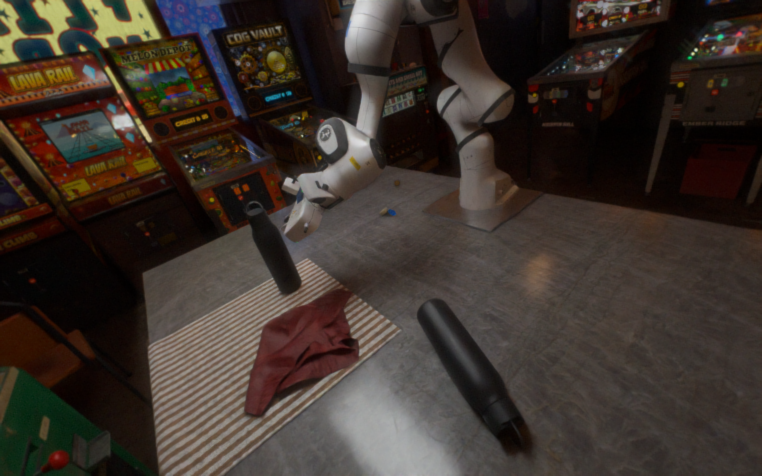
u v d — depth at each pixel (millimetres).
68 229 2292
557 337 602
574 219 921
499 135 4648
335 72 3186
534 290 718
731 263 661
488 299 726
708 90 1951
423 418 528
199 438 583
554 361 563
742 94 1862
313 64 3395
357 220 1240
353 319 762
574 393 509
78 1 2547
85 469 801
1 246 2099
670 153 2981
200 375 716
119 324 2561
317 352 663
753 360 492
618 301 642
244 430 576
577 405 493
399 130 3215
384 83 756
